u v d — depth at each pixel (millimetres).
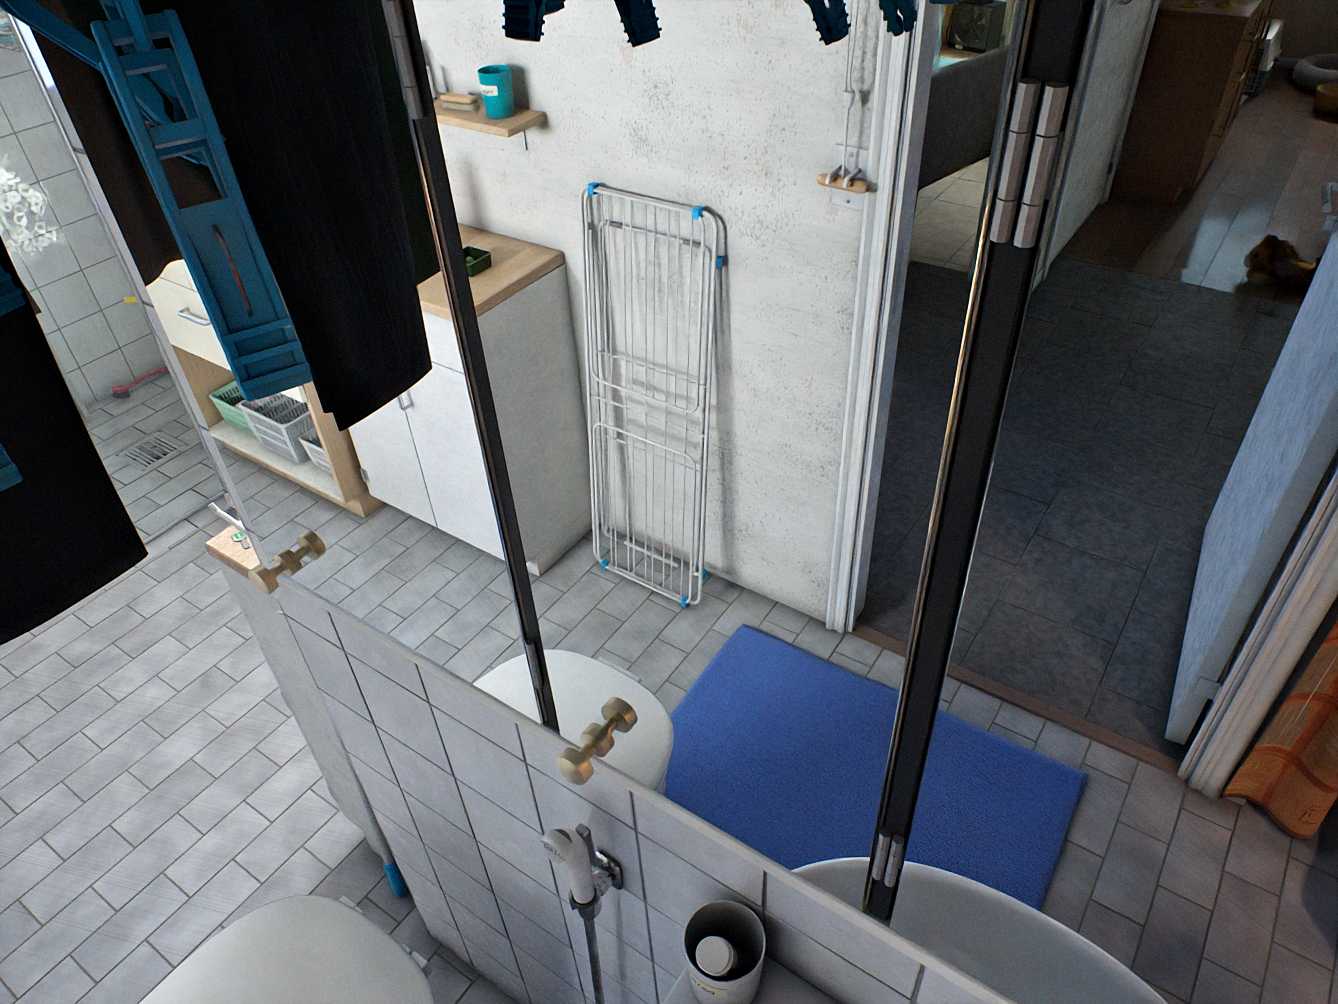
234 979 1187
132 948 1837
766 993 931
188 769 2154
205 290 189
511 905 1392
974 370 299
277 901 1272
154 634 2488
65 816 2073
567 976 1433
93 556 613
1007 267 273
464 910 1569
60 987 1785
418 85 370
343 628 1141
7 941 1859
